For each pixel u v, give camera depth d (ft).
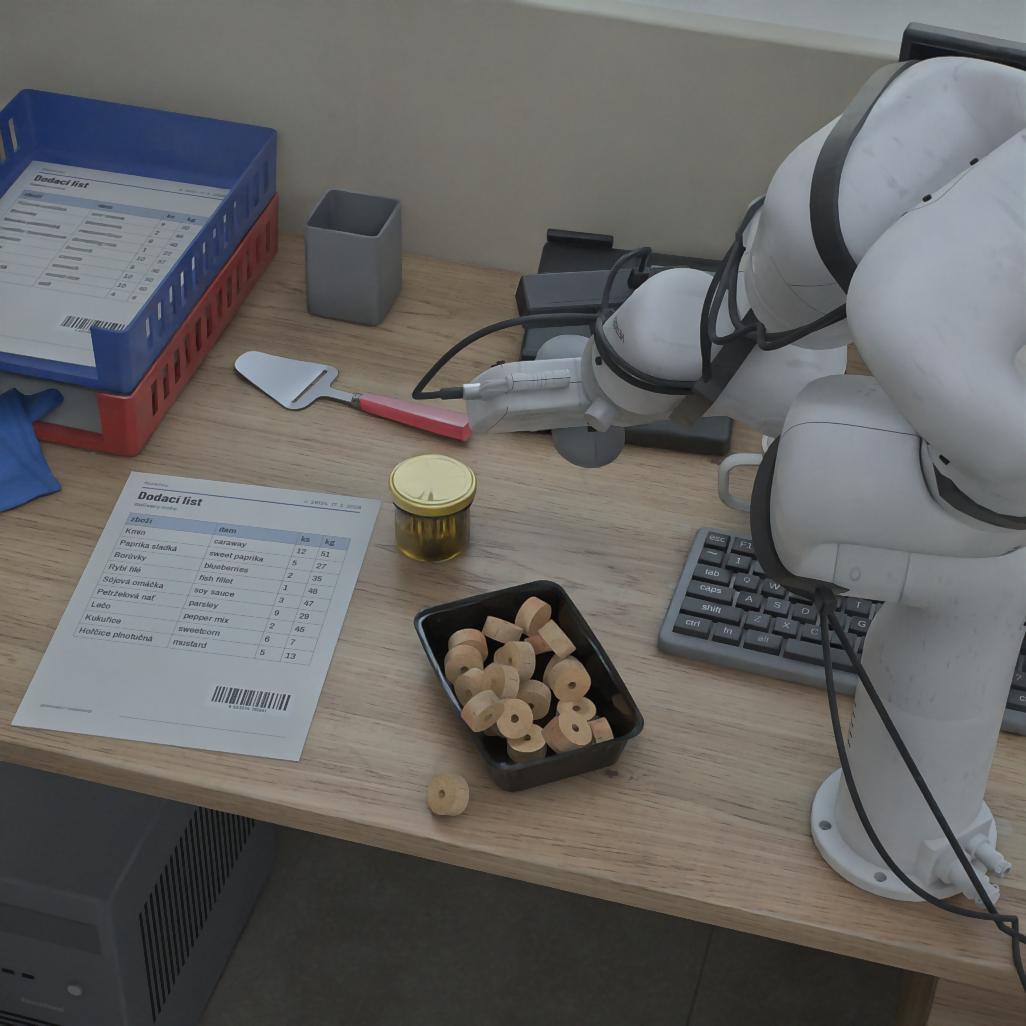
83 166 6.448
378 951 7.413
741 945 7.477
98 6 6.311
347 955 7.396
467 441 5.790
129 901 6.207
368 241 6.020
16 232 6.136
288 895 7.600
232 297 6.170
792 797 4.784
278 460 5.701
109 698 4.968
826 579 4.093
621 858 4.628
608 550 5.444
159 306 5.855
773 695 5.041
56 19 6.380
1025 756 4.905
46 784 6.395
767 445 5.367
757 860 4.634
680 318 4.266
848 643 4.141
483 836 4.667
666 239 6.272
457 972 7.351
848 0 5.990
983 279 3.147
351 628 5.186
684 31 5.835
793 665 5.061
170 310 5.848
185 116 6.308
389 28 6.089
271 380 5.968
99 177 6.391
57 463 5.666
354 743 4.880
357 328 6.203
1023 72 3.415
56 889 6.079
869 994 7.324
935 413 3.198
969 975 4.464
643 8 5.908
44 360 5.647
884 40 5.798
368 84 6.223
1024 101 3.373
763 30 5.814
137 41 6.350
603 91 6.026
